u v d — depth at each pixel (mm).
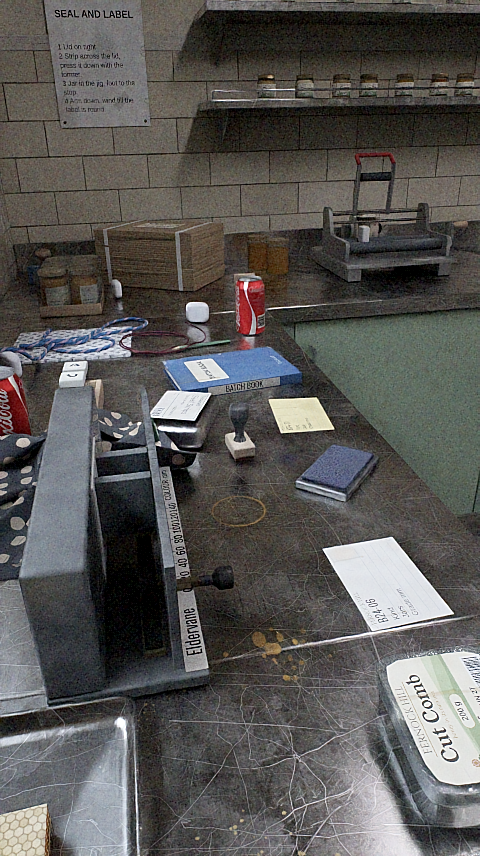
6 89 1768
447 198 2171
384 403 1713
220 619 550
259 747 435
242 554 633
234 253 2086
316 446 846
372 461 782
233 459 818
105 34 1756
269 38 1844
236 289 1270
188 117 1894
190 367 1090
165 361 1121
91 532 479
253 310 1271
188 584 560
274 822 387
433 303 1594
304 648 517
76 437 586
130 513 562
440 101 1811
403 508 704
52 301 1461
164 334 1326
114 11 1736
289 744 436
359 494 733
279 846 374
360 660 504
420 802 397
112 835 377
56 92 1792
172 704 469
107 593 560
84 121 1838
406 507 705
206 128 1918
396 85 1829
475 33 1961
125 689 465
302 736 442
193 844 376
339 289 1673
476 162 2137
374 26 1894
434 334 1651
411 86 1820
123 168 1919
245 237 2070
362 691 476
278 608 561
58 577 409
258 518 692
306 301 1563
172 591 433
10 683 490
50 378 1105
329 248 1846
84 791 403
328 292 1645
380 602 564
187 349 1237
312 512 700
